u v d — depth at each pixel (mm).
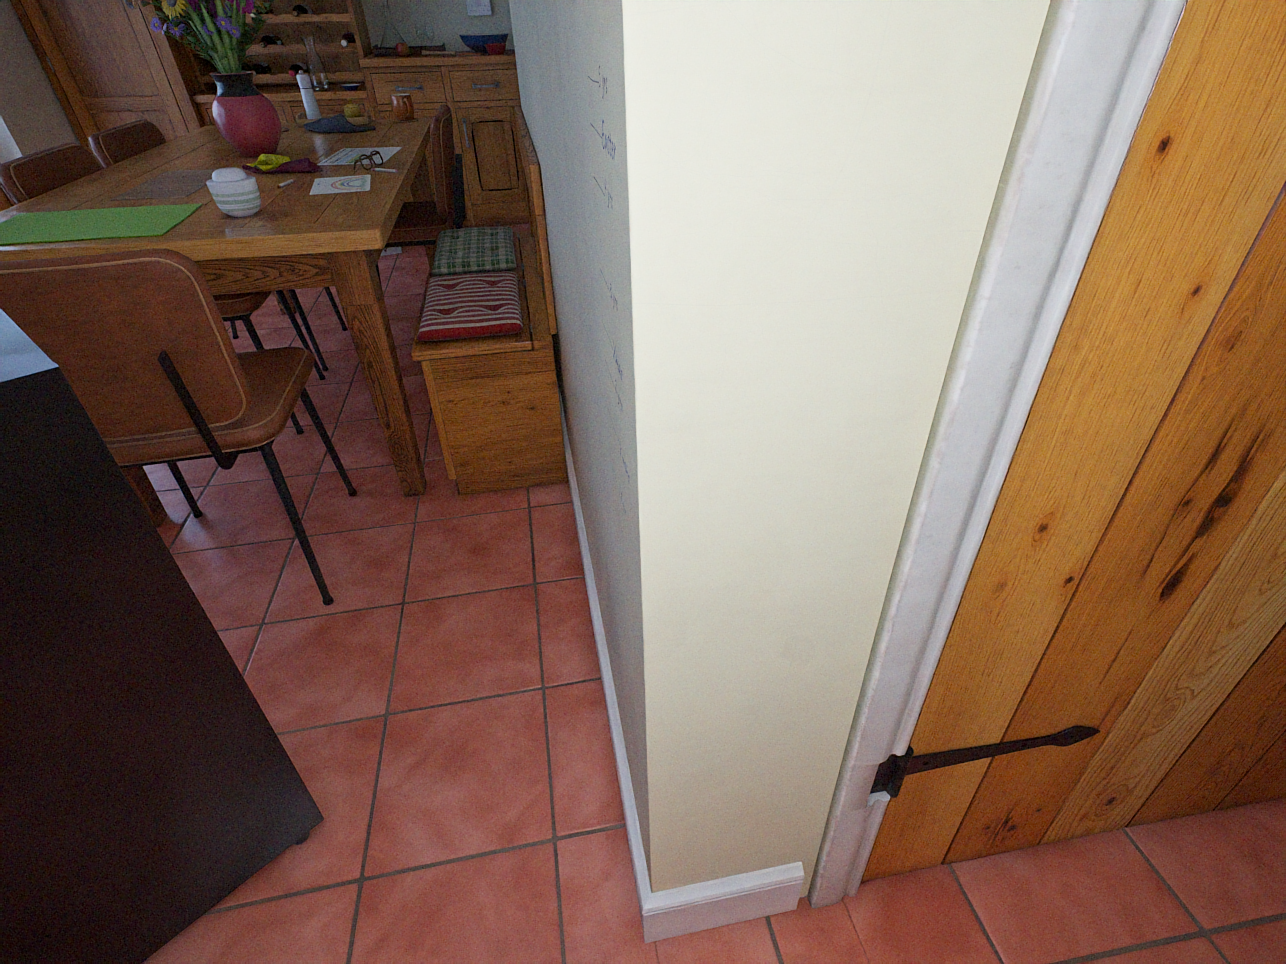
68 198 1729
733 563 605
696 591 617
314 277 1555
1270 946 1001
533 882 1083
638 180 402
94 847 874
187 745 914
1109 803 1061
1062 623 755
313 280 1558
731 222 427
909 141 419
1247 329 557
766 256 444
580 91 583
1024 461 598
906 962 986
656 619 629
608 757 1256
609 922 1034
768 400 510
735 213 424
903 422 547
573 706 1349
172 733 891
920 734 839
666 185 407
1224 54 426
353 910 1059
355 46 3851
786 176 417
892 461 569
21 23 3433
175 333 1189
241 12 2034
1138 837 1125
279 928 1042
